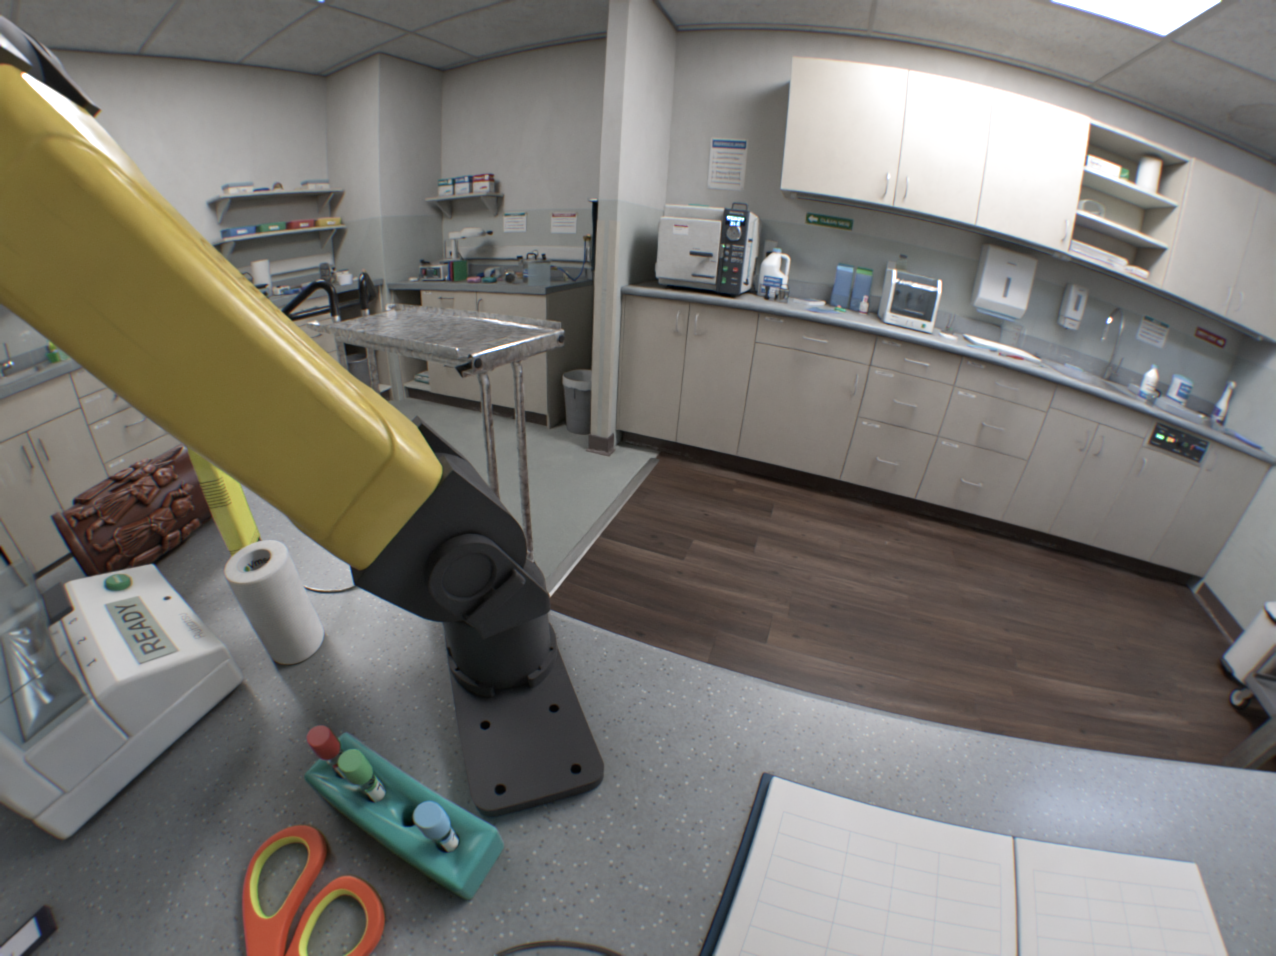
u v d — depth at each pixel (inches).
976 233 72.93
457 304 103.66
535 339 40.08
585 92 89.35
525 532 52.41
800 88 65.02
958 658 52.65
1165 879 4.33
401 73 85.74
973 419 71.21
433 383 117.87
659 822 7.71
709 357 86.55
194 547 13.15
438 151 107.83
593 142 94.95
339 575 13.08
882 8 51.23
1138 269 53.97
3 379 39.34
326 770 6.89
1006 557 72.91
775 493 89.86
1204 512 54.16
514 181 106.35
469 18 67.62
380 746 8.49
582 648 11.64
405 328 44.70
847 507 86.55
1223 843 4.48
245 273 85.98
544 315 96.56
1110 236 59.58
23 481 39.67
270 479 5.26
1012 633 55.92
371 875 6.06
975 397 69.49
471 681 9.58
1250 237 37.35
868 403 78.35
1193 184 40.02
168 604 8.69
